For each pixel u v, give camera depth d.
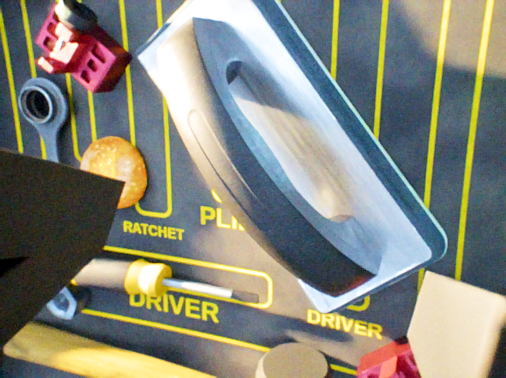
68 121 0.396
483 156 0.297
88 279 0.388
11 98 0.409
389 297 0.338
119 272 0.382
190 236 0.383
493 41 0.282
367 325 0.349
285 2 0.316
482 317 0.055
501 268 0.309
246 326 0.384
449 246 0.316
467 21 0.284
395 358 0.322
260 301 0.375
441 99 0.297
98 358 0.403
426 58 0.295
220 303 0.388
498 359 0.051
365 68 0.308
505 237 0.304
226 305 0.386
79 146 0.399
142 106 0.371
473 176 0.302
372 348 0.352
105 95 0.379
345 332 0.356
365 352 0.354
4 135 0.421
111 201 0.064
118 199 0.066
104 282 0.383
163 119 0.367
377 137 0.315
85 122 0.391
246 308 0.381
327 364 0.343
